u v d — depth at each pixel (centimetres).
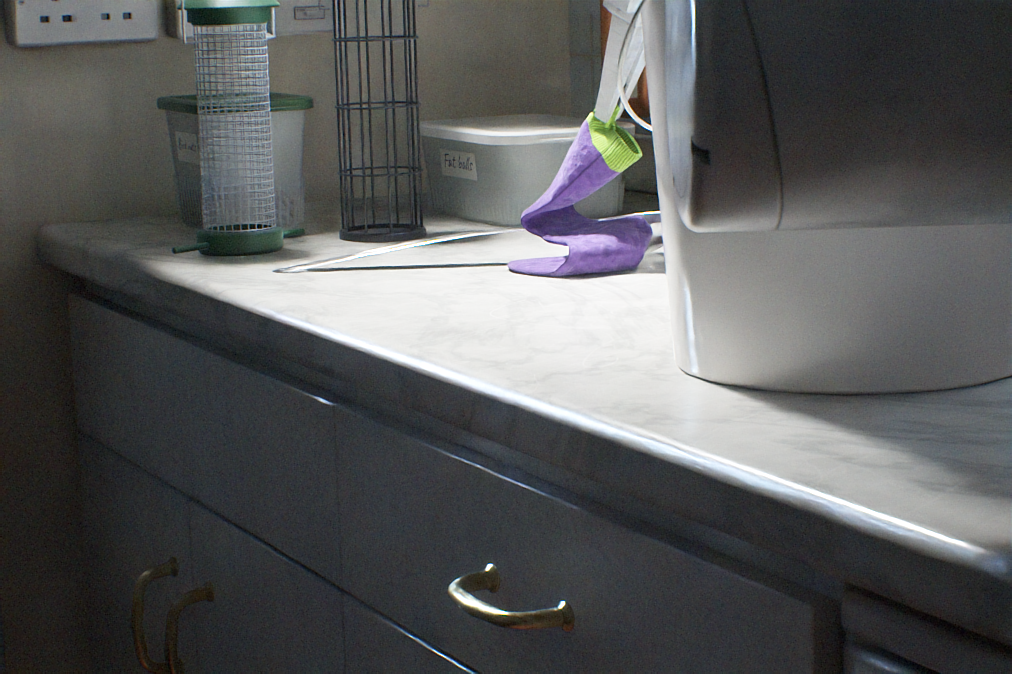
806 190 96.2
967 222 100.0
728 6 93.1
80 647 226.5
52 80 216.9
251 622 180.7
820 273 122.5
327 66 230.2
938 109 93.7
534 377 132.0
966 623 93.0
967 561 92.5
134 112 221.3
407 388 141.7
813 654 108.0
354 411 157.1
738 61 93.1
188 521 192.8
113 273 196.3
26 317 219.0
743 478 107.5
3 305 217.8
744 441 113.3
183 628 197.2
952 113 93.8
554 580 131.6
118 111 220.5
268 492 173.9
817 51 93.0
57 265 212.8
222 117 194.7
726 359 127.2
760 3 93.1
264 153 190.9
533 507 133.1
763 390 126.1
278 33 223.7
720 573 114.7
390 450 151.5
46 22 212.7
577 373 132.9
